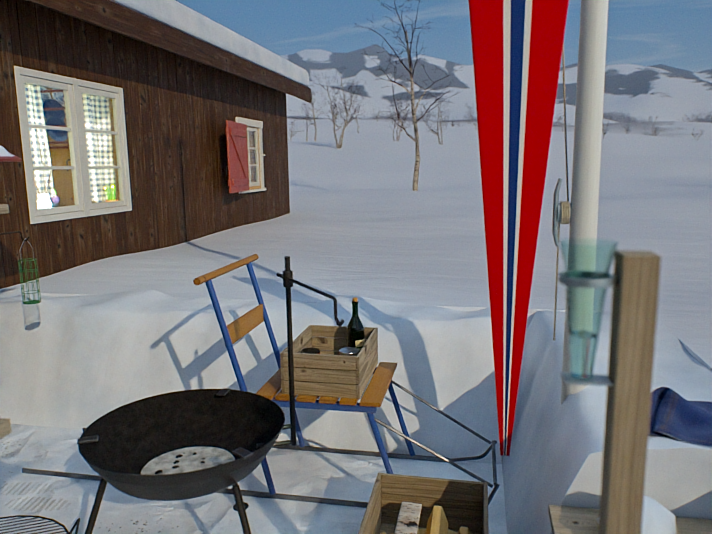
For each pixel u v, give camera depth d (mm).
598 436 1621
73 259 4331
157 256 4834
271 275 3985
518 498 2114
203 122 6319
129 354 2975
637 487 858
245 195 7496
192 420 2063
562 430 1823
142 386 2952
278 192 8724
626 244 5695
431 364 2679
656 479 1517
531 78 1769
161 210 5519
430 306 3052
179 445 1980
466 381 2646
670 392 1683
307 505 2260
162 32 4879
